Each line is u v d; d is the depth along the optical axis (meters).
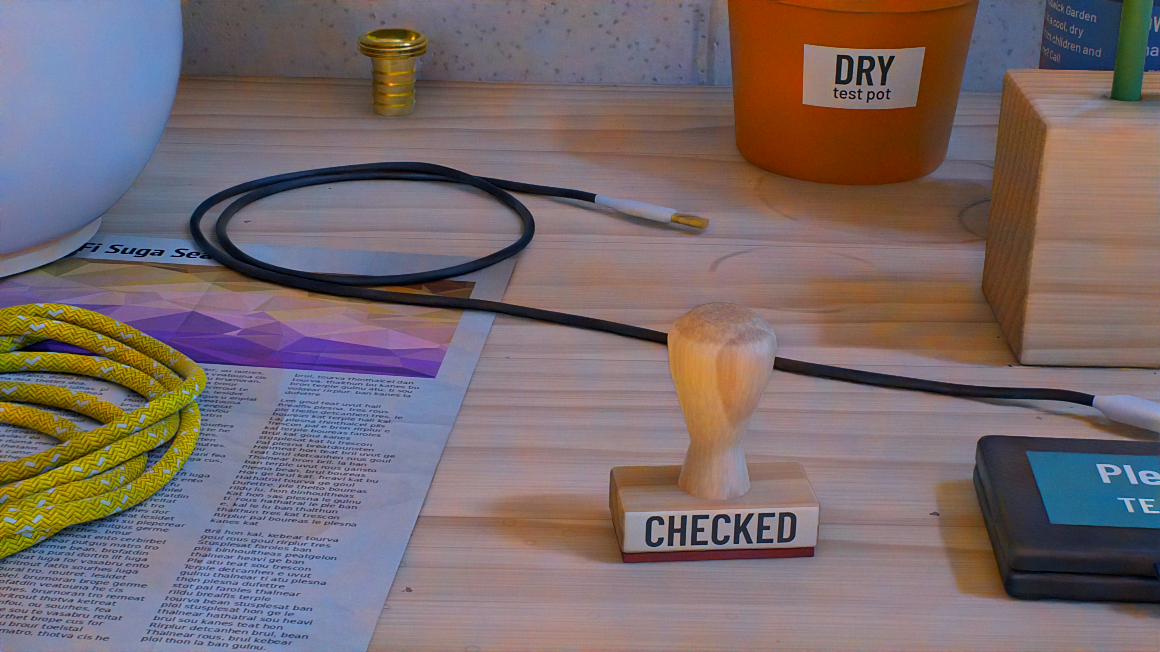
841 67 0.848
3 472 0.593
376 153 0.900
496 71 1.014
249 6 1.001
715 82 1.017
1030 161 0.686
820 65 0.850
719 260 0.787
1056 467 0.589
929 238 0.816
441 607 0.542
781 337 0.718
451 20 1.004
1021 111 0.701
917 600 0.552
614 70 1.014
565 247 0.796
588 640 0.529
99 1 0.702
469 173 0.877
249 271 0.755
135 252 0.777
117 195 0.759
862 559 0.572
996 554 0.567
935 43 0.853
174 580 0.550
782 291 0.759
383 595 0.545
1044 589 0.551
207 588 0.547
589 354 0.700
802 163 0.874
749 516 0.564
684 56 1.012
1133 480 0.583
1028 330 0.694
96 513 0.571
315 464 0.616
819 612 0.545
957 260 0.793
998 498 0.572
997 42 1.010
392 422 0.644
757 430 0.648
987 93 1.011
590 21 1.005
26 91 0.690
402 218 0.823
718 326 0.548
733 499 0.566
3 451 0.619
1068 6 0.783
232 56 1.010
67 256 0.770
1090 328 0.693
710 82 1.017
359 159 0.891
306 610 0.537
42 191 0.714
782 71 0.861
